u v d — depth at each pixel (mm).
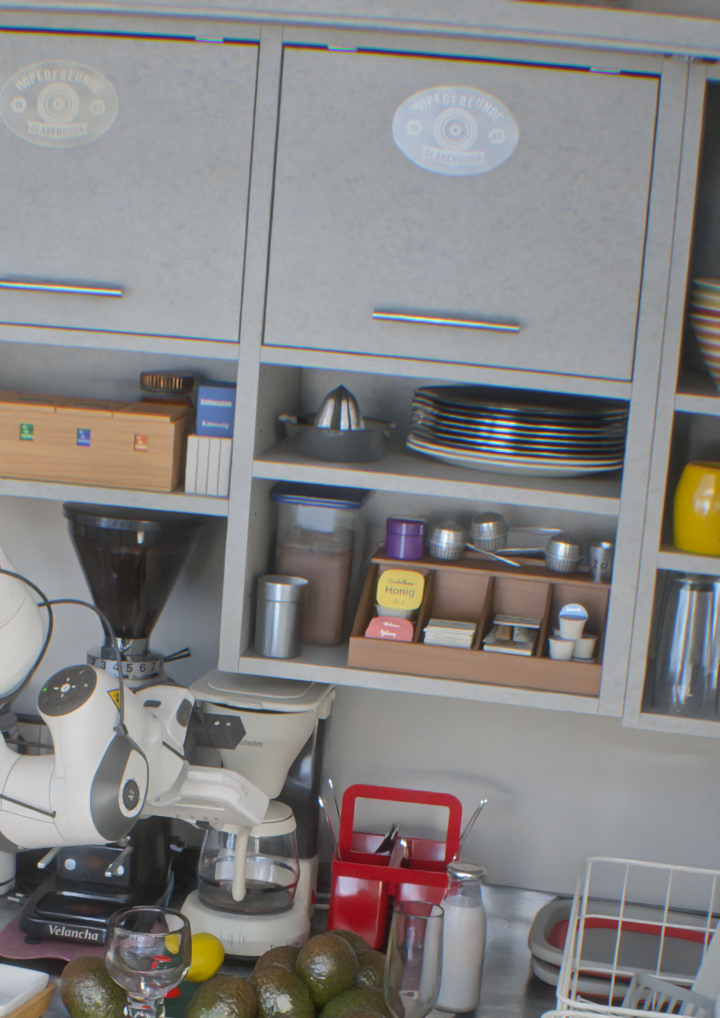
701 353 2642
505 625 2820
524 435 2716
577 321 2603
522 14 2365
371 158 2591
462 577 2863
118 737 2492
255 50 2577
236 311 2673
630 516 2658
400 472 2715
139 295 2689
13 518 3110
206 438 2745
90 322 2709
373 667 2780
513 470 2740
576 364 2618
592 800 3075
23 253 2699
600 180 2550
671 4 2497
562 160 2551
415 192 2593
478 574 2854
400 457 2827
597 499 2659
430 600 2859
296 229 2631
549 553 2846
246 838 2847
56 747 2482
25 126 2652
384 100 2568
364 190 2603
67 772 2474
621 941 2993
